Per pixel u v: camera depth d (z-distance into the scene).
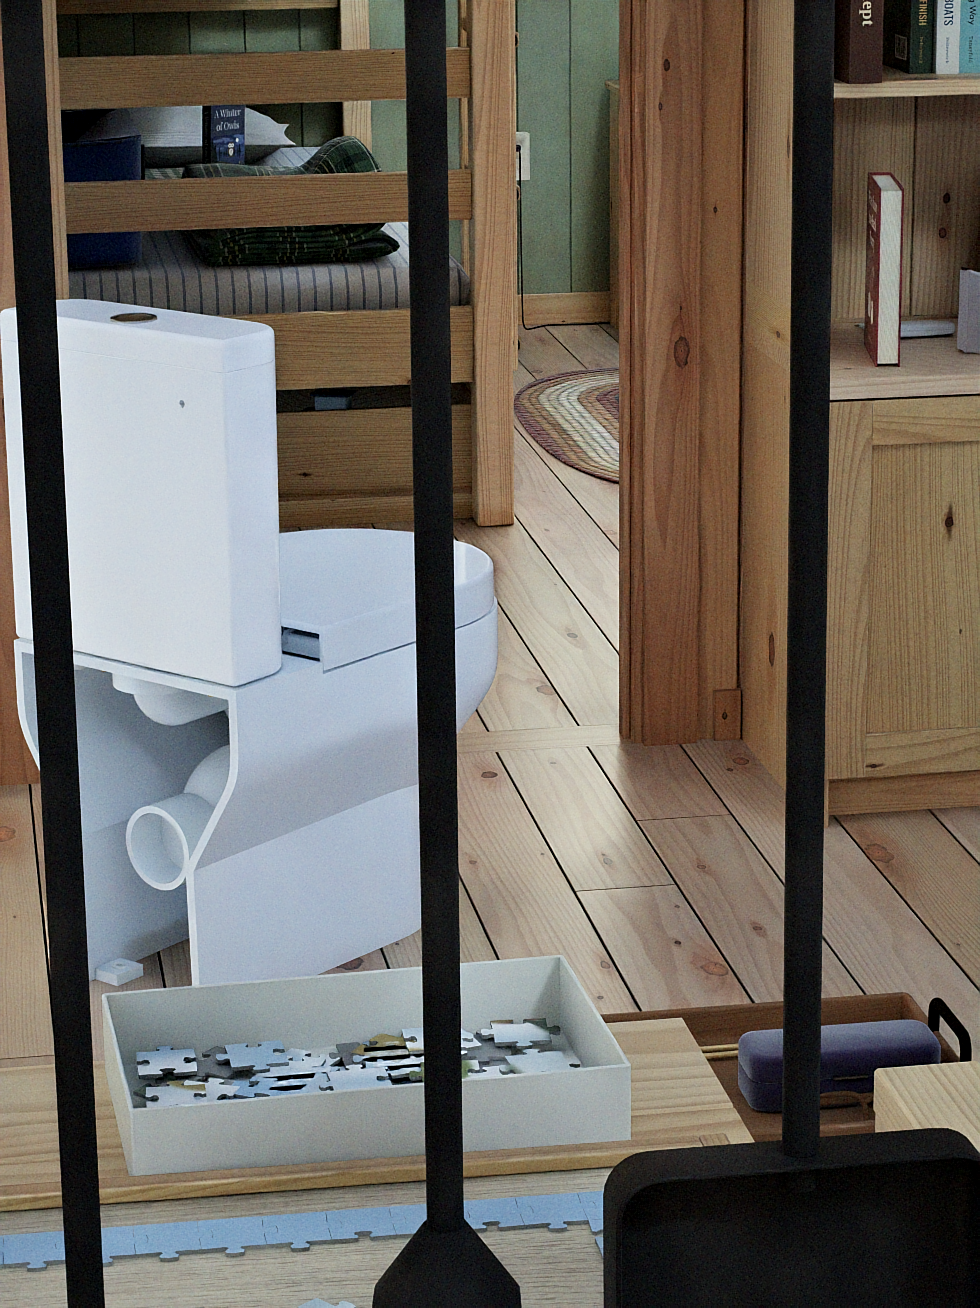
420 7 0.778
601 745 4.772
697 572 4.706
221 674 3.618
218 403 3.527
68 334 3.648
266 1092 1.763
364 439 6.099
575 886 4.198
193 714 3.785
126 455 3.634
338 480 6.113
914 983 3.865
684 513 4.678
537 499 6.278
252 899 3.806
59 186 4.534
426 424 0.805
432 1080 0.853
